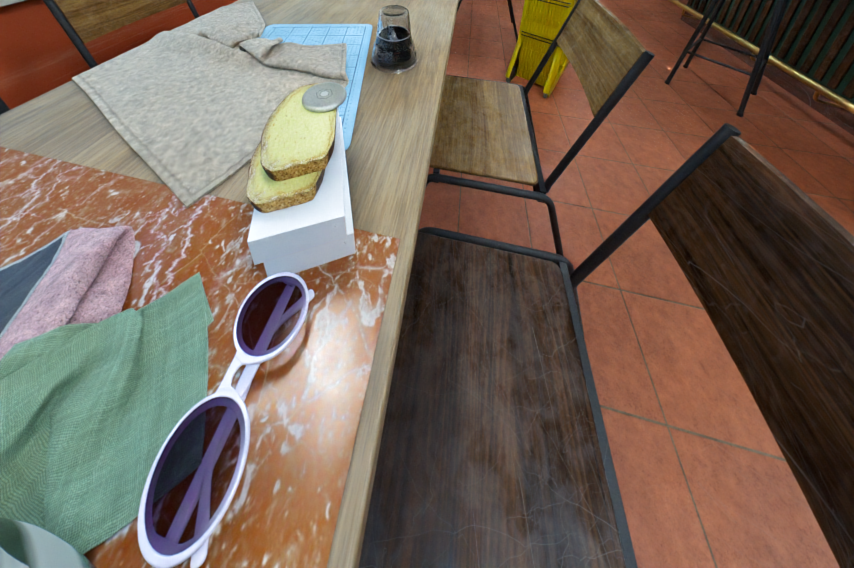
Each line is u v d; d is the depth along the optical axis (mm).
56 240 330
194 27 819
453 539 334
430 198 1161
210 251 336
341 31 831
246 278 314
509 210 1126
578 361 462
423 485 364
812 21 1736
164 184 409
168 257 330
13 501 198
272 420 232
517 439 395
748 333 323
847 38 1575
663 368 765
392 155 462
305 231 297
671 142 1448
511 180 746
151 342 267
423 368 451
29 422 215
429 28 867
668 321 848
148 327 274
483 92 1053
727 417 696
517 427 404
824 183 1264
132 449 217
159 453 208
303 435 227
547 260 586
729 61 2149
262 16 914
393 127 514
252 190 304
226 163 435
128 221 363
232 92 578
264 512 199
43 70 1058
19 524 139
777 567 543
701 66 2079
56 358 240
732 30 2251
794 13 1844
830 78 1627
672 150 1404
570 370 453
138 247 338
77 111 530
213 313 289
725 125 407
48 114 522
